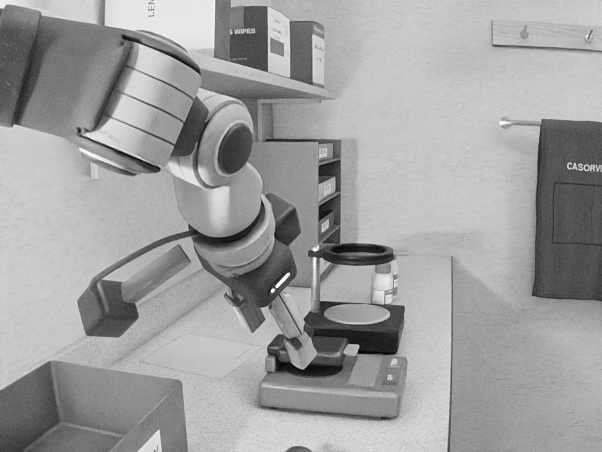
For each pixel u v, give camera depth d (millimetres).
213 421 808
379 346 1056
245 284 331
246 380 953
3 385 721
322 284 1556
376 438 760
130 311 308
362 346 1064
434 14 1785
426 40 1804
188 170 261
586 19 1673
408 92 1842
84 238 942
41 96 201
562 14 1690
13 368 758
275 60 1298
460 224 1865
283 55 1355
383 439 756
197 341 1128
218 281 1487
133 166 224
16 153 762
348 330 1065
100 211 988
